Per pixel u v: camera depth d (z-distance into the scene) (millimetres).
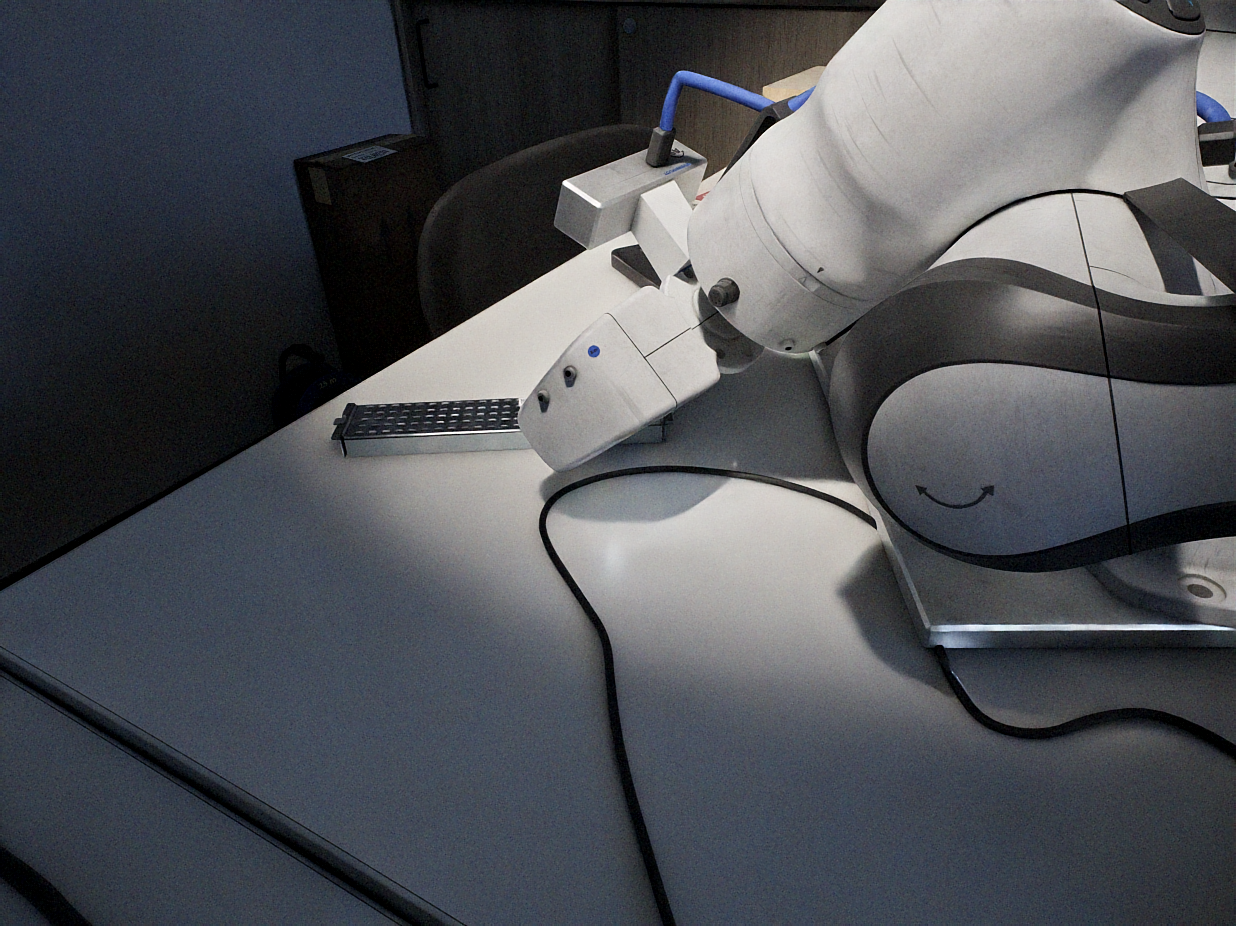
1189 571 359
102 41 1421
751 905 269
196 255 1651
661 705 337
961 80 274
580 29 1702
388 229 1845
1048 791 300
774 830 290
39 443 1500
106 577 415
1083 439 226
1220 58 337
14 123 1346
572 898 273
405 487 471
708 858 283
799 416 521
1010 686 340
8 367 1427
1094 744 316
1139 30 252
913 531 270
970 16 268
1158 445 221
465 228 717
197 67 1562
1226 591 350
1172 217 254
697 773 310
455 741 326
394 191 1831
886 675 346
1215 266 217
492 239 750
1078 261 250
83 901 287
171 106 1540
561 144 863
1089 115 273
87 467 1581
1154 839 285
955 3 271
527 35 1771
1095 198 289
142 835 307
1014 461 235
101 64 1428
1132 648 355
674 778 309
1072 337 224
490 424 498
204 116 1595
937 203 303
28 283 1419
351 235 1771
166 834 307
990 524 249
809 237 333
